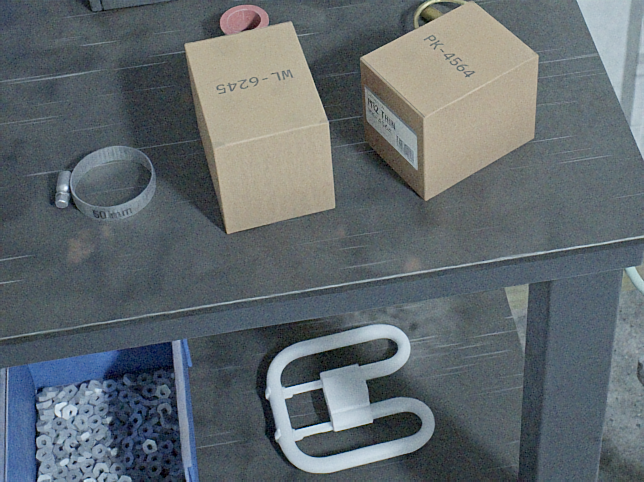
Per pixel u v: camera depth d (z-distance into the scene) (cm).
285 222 86.9
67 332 81.6
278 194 85.3
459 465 123.9
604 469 178.3
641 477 177.4
